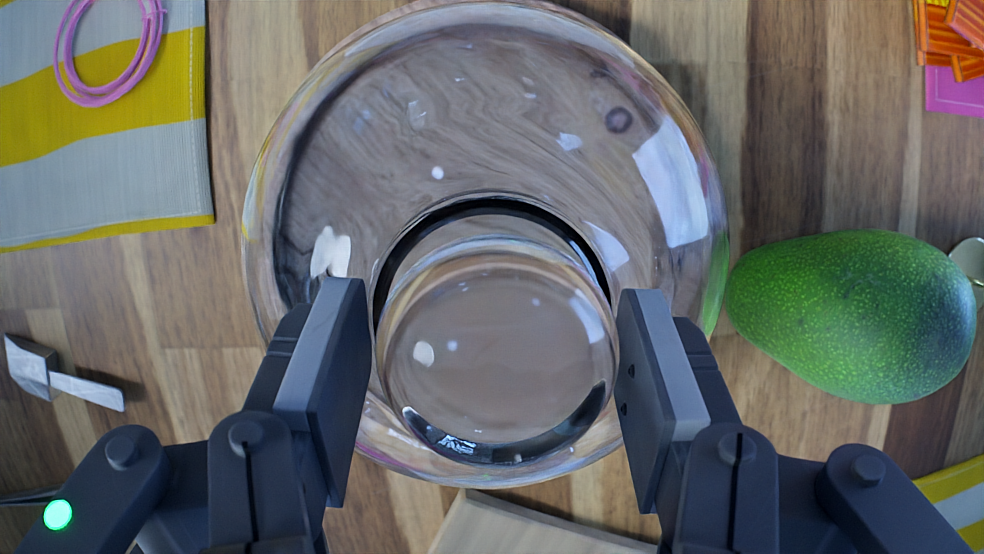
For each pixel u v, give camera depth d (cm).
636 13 21.6
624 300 11.3
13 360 18.3
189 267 20.0
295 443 7.3
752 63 23.0
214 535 5.3
